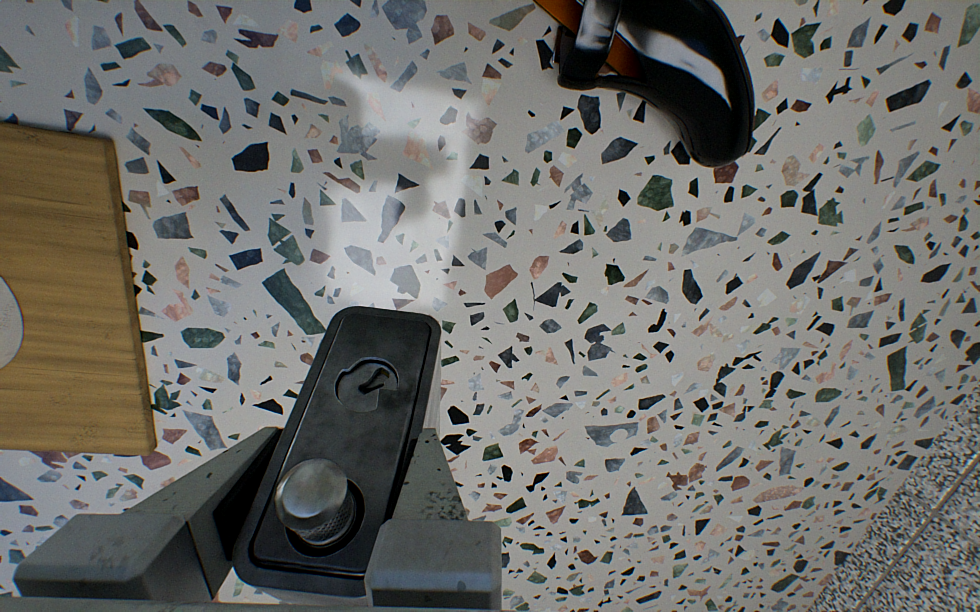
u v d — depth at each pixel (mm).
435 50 325
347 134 340
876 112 390
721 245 425
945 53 377
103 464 435
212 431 436
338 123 336
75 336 363
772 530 631
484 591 58
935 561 686
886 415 561
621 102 358
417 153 353
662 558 623
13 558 468
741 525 616
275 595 84
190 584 71
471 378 451
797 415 539
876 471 606
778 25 349
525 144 361
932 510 698
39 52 294
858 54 367
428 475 83
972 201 443
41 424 392
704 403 509
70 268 340
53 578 61
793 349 493
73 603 52
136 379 386
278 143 336
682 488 566
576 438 505
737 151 313
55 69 299
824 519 637
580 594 633
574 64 294
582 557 598
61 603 52
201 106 319
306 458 91
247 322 393
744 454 555
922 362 529
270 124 330
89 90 307
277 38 309
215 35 303
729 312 460
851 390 533
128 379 385
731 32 276
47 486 437
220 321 389
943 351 526
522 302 422
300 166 345
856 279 464
